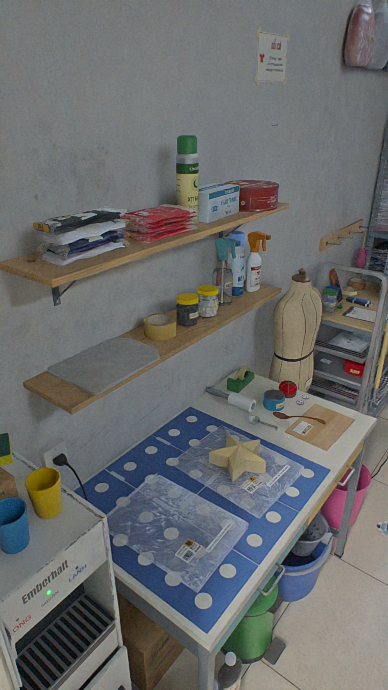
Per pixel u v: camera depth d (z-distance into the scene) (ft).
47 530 3.158
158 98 4.287
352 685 5.452
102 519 3.262
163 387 5.656
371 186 9.343
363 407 8.543
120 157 4.134
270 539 4.259
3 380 3.837
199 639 3.493
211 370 6.443
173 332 4.701
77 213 3.628
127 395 5.158
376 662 5.674
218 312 5.277
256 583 3.884
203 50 4.565
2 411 3.916
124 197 4.304
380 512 7.749
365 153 8.599
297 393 6.415
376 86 8.122
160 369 5.504
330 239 8.300
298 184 6.894
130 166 4.255
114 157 4.082
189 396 6.184
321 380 10.350
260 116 5.639
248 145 5.614
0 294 3.595
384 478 8.450
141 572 3.968
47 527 3.181
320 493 4.769
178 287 5.327
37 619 3.004
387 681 5.487
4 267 3.464
